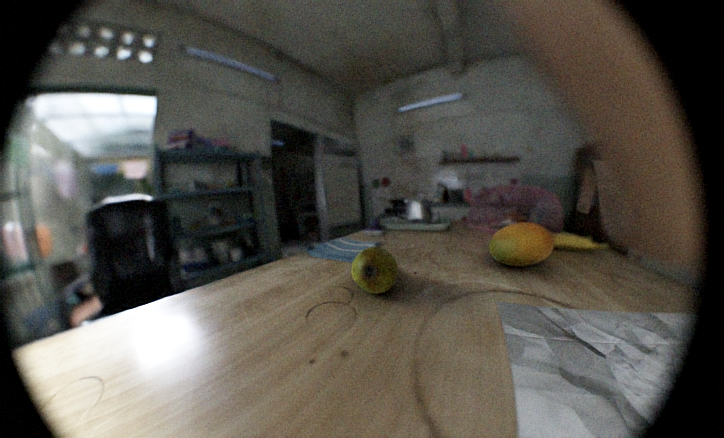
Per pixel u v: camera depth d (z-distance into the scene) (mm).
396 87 2278
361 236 525
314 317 151
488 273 192
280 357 100
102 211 338
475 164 1919
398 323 133
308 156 3973
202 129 1016
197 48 687
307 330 132
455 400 56
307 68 1838
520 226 177
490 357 75
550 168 1250
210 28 671
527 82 1069
